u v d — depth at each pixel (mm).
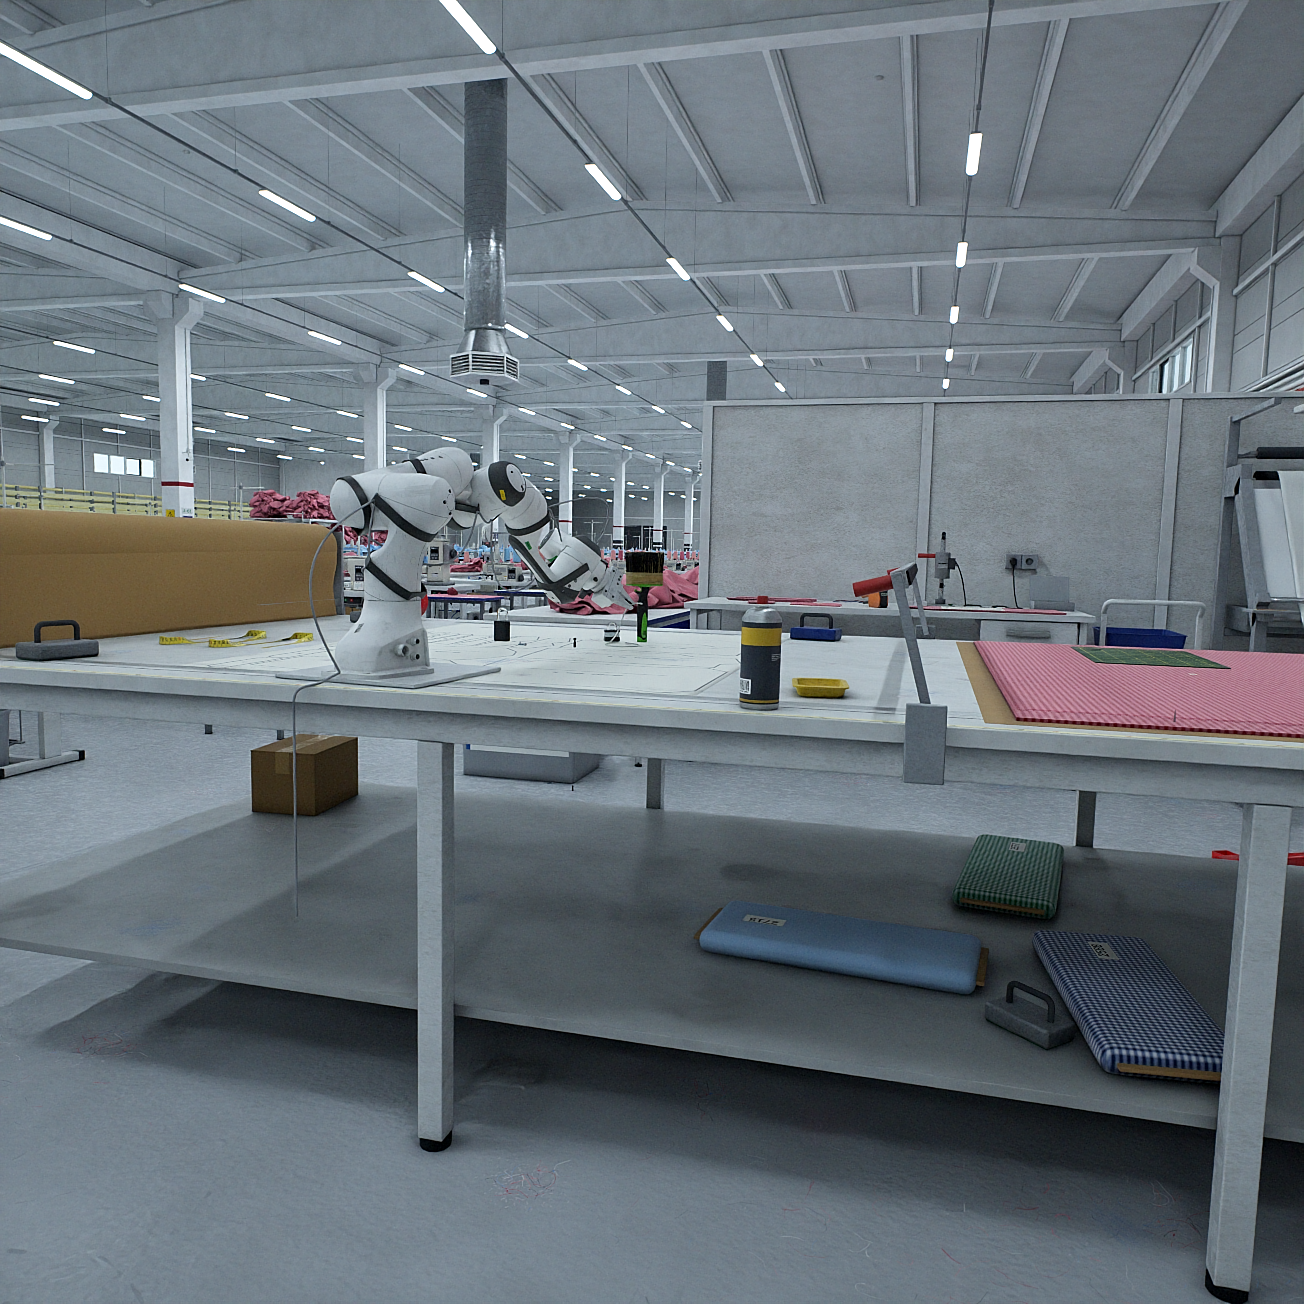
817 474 5894
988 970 2127
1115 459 5479
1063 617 4864
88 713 2011
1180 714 1681
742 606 5261
